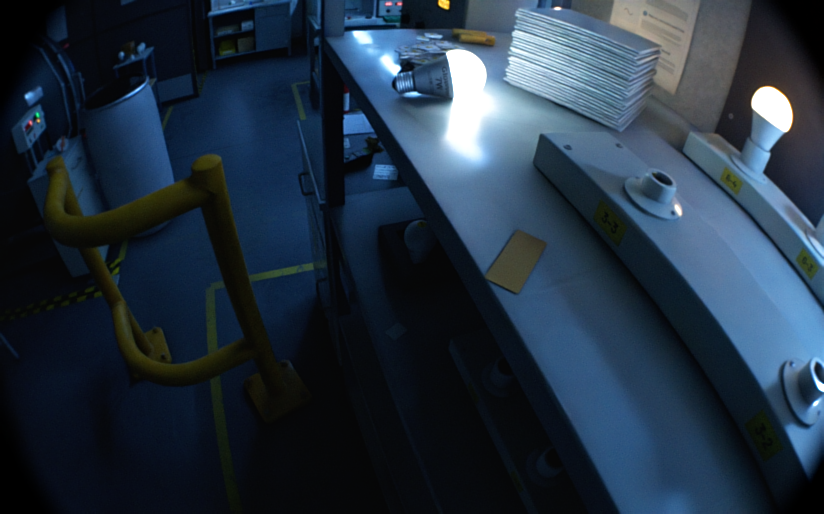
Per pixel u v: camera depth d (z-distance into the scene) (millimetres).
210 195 885
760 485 152
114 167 1764
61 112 1587
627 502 161
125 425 1354
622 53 394
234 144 3001
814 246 285
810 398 146
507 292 258
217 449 1383
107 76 3050
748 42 386
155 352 1615
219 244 991
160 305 1846
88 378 1463
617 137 452
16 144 1144
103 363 1543
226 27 4251
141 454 1282
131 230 782
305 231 2321
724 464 169
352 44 630
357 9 2962
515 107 471
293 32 5010
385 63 555
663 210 273
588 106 470
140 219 786
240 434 1449
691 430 188
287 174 2720
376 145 1283
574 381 214
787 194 405
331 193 922
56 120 1552
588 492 180
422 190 338
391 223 921
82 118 3188
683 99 569
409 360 679
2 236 1506
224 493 1257
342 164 880
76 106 1720
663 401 204
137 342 1508
